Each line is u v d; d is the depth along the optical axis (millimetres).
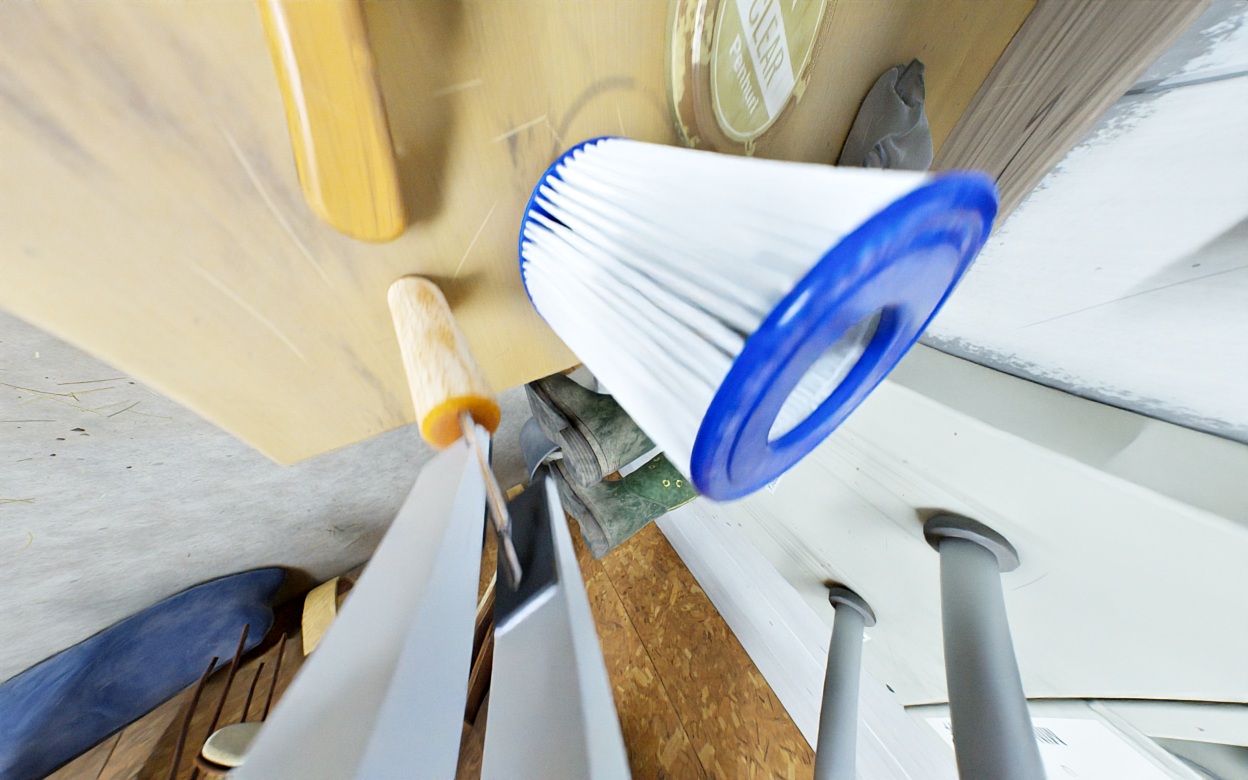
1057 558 295
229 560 1076
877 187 73
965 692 251
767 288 71
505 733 54
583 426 393
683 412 83
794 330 63
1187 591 260
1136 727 314
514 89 127
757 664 1099
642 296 97
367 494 1179
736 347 68
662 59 149
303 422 153
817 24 157
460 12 113
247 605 1054
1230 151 256
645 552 1365
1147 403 303
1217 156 258
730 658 1124
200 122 102
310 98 91
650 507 567
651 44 144
